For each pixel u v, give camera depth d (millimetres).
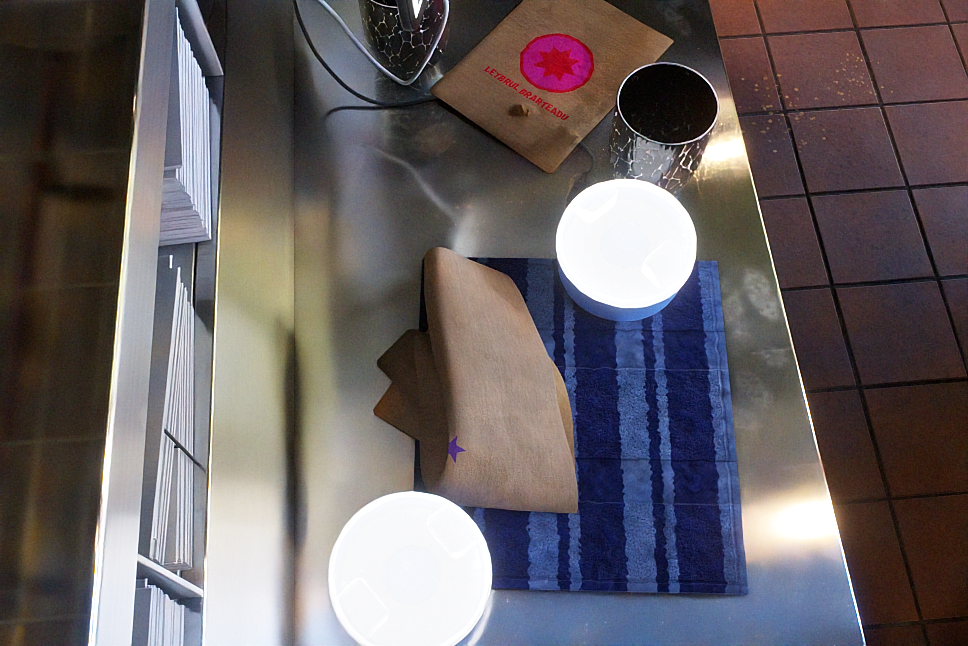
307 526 635
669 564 621
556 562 621
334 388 677
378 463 653
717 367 680
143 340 353
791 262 1752
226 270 496
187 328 455
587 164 758
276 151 680
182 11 482
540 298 703
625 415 664
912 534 1540
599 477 645
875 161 1847
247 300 543
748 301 706
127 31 385
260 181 610
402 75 780
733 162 759
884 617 1485
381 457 655
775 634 606
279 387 621
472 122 775
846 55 1958
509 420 620
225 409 471
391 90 788
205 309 469
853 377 1656
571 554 623
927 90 1920
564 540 627
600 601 615
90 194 352
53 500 303
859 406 1633
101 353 325
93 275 338
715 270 713
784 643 604
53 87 373
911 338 1688
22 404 317
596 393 671
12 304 333
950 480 1579
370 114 778
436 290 633
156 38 401
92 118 367
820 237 1776
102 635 293
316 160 759
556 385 653
